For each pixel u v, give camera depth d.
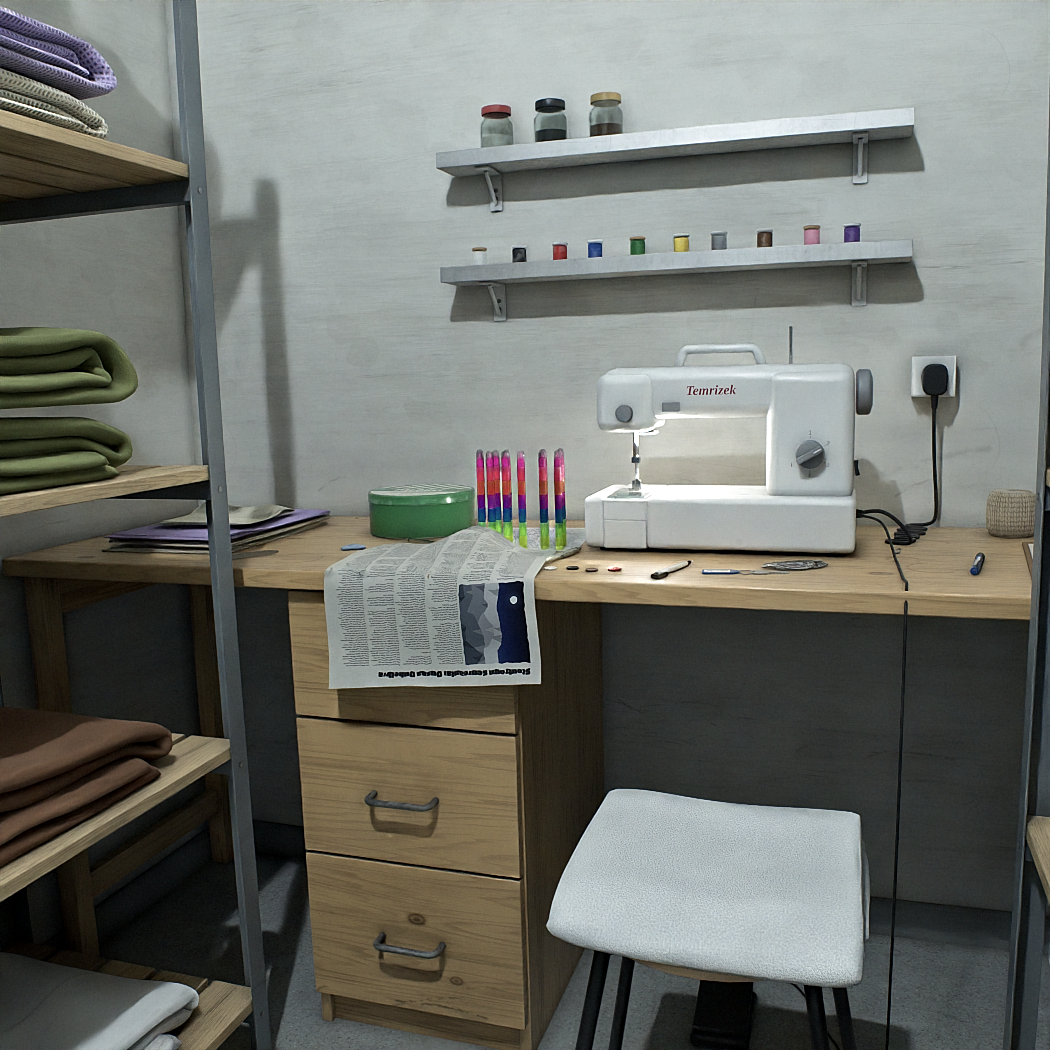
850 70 1.625
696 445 1.795
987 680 1.702
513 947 1.464
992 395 1.633
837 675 1.779
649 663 1.882
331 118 1.914
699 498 1.482
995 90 1.564
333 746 1.507
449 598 1.376
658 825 1.173
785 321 1.716
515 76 1.795
